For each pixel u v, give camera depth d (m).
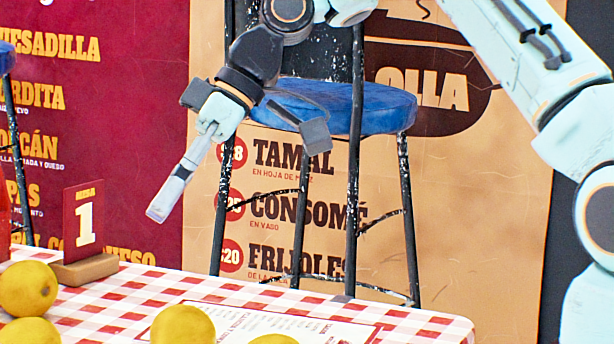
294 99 2.969
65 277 1.676
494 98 3.242
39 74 3.659
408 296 3.270
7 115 3.601
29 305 1.530
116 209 3.649
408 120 3.025
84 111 3.631
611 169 0.959
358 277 3.440
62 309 1.596
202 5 3.464
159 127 3.563
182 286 1.700
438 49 3.272
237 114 1.273
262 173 3.484
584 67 0.996
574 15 3.155
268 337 1.362
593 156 0.979
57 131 3.669
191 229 3.584
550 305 3.296
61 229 3.716
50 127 3.674
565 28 1.023
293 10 1.290
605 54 3.146
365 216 3.408
